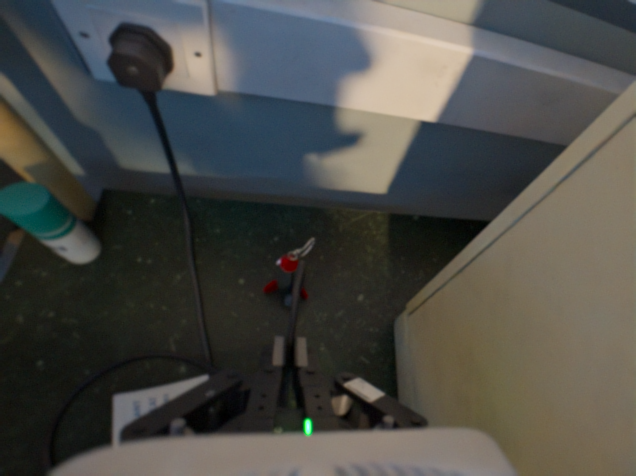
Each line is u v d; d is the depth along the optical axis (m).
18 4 0.251
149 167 0.427
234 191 0.495
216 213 0.421
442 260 0.506
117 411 0.305
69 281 0.337
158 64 0.239
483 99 0.352
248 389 0.184
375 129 0.424
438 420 0.289
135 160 0.413
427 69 0.313
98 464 0.059
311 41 0.275
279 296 0.410
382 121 0.414
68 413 0.297
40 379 0.300
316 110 0.387
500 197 0.593
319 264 0.443
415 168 0.500
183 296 0.371
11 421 0.284
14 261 0.328
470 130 0.445
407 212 0.602
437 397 0.294
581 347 0.157
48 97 0.321
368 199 0.554
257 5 0.244
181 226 0.400
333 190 0.522
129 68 0.230
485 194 0.580
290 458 0.069
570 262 0.169
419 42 0.289
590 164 0.163
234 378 0.182
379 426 0.184
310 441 0.074
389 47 0.289
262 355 0.217
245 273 0.406
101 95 0.327
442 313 0.298
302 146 0.433
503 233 0.228
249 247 0.420
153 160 0.417
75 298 0.333
